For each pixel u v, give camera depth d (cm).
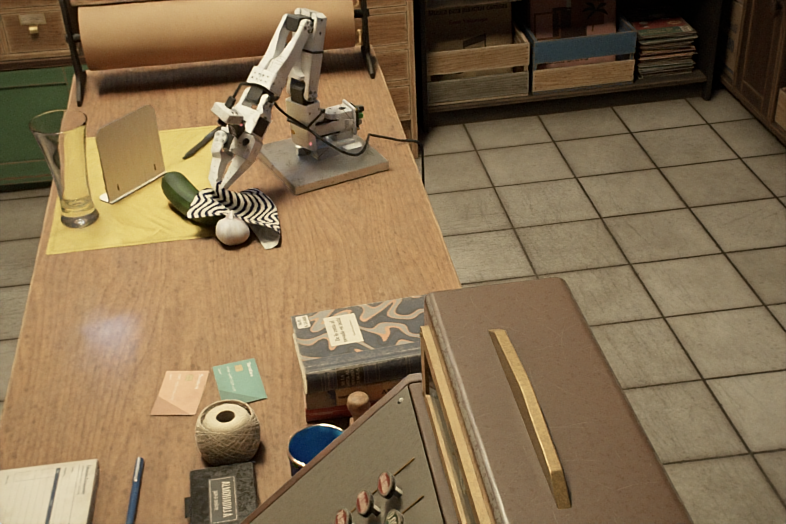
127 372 152.4
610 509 67.5
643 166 396.8
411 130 404.7
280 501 99.7
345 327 144.7
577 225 365.5
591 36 420.5
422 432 90.5
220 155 183.8
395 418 94.3
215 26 223.3
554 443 72.4
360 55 242.5
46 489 131.6
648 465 70.4
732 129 417.0
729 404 288.6
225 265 173.9
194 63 242.6
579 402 75.7
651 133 417.9
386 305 148.5
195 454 138.0
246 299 165.8
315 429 124.3
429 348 83.7
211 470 133.0
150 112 193.6
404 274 169.4
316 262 173.5
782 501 260.1
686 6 446.7
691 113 430.0
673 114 430.1
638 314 322.7
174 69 240.3
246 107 184.4
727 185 382.6
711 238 355.0
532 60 424.3
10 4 367.7
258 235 180.8
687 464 271.0
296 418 142.6
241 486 130.5
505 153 410.4
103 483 134.6
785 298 326.2
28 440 141.9
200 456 137.6
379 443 93.9
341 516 88.9
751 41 414.9
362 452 95.0
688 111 431.6
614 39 422.5
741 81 424.4
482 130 427.2
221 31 223.7
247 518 102.0
